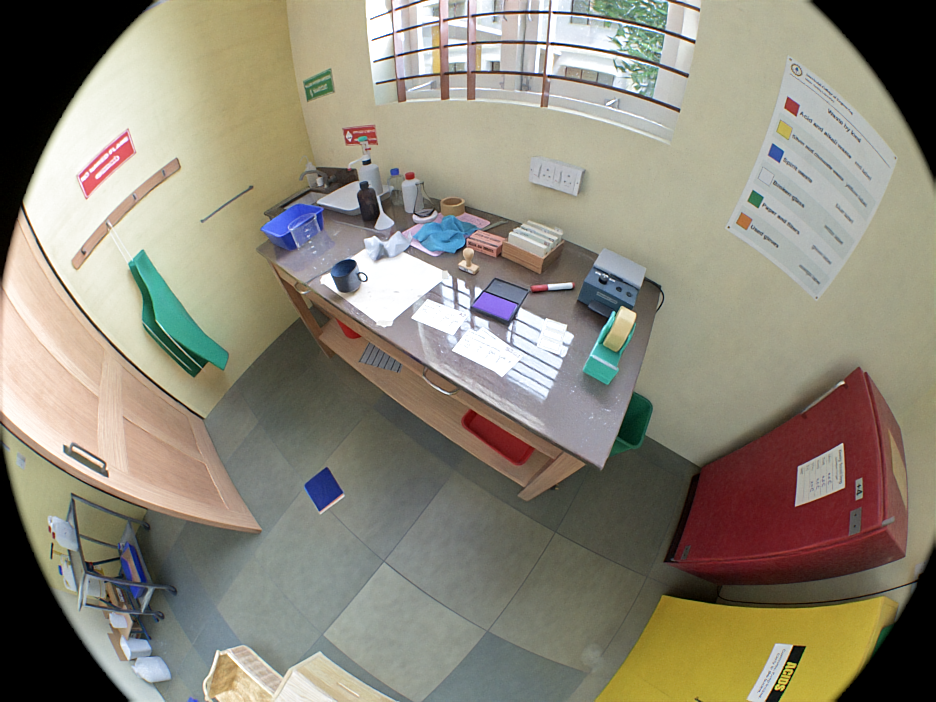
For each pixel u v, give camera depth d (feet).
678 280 2.528
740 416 2.994
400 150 3.277
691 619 2.003
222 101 1.820
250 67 1.733
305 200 4.487
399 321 2.294
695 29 0.675
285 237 2.779
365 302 2.422
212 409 4.716
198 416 4.443
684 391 3.486
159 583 1.907
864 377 0.922
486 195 3.222
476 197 3.327
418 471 4.399
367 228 3.207
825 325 1.407
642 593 3.123
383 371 4.619
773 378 2.282
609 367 1.842
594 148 2.072
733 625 1.304
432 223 2.965
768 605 1.540
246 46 1.301
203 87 1.291
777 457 2.028
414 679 2.351
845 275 0.967
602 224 2.660
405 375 4.586
